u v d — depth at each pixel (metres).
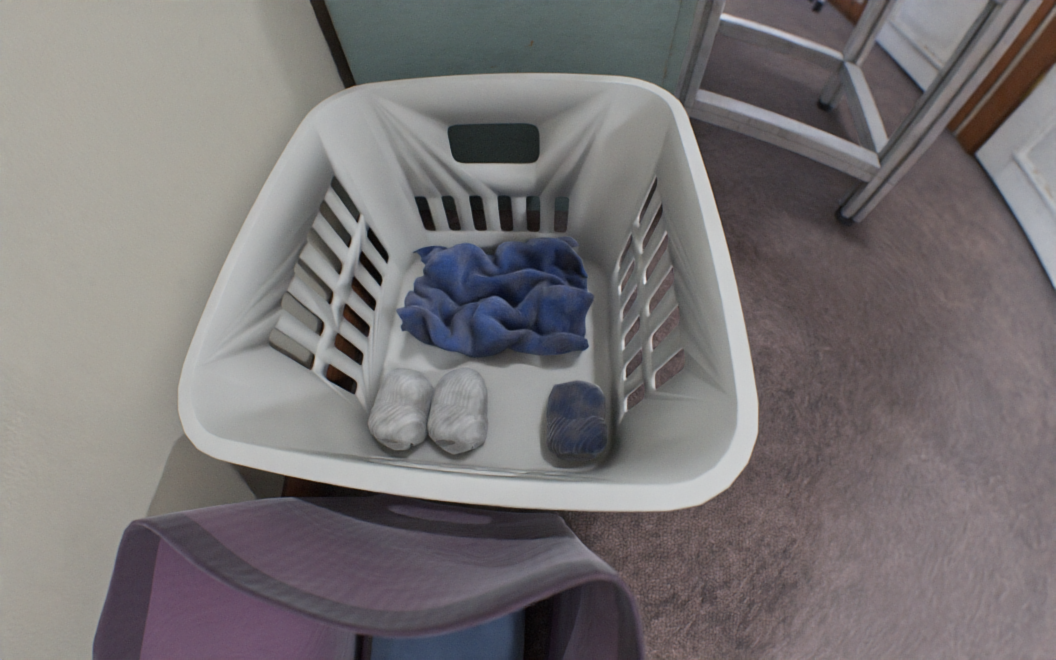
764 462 0.413
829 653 0.300
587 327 0.502
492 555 0.217
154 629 0.120
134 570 0.116
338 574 0.151
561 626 0.327
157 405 0.208
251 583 0.115
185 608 0.137
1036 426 0.372
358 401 0.424
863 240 0.555
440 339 0.437
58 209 0.133
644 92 0.320
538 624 0.351
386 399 0.420
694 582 0.360
